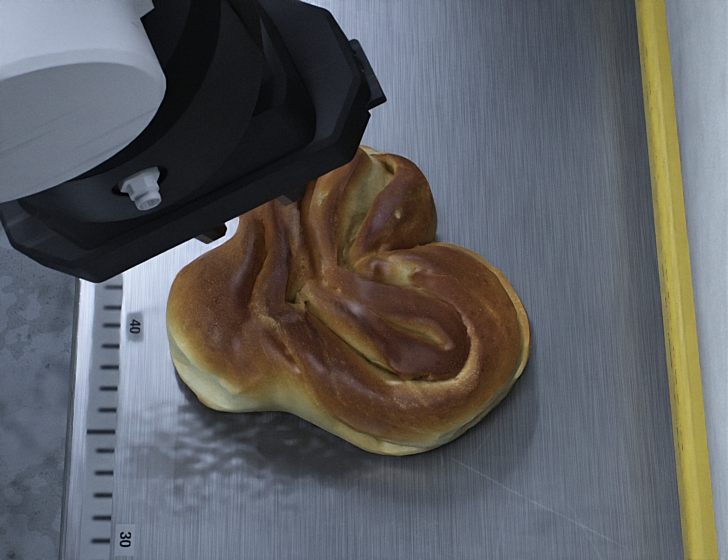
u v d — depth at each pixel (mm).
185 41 474
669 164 857
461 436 845
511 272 884
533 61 937
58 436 1783
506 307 829
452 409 810
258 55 532
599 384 864
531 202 902
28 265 1857
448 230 890
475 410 817
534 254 890
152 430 831
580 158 915
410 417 809
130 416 833
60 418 1791
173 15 469
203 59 488
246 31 521
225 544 812
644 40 890
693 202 465
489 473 839
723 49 461
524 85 930
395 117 914
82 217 529
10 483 1758
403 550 819
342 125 589
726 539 427
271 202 842
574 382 863
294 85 564
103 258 595
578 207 903
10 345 1818
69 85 396
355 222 845
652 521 837
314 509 823
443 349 810
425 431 815
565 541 829
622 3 958
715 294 445
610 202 906
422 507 829
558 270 887
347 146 600
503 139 915
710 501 787
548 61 938
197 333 817
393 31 936
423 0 946
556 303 880
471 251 849
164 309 857
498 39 940
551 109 926
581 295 883
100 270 603
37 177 432
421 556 819
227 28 502
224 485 824
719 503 433
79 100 405
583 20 951
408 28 937
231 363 810
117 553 805
